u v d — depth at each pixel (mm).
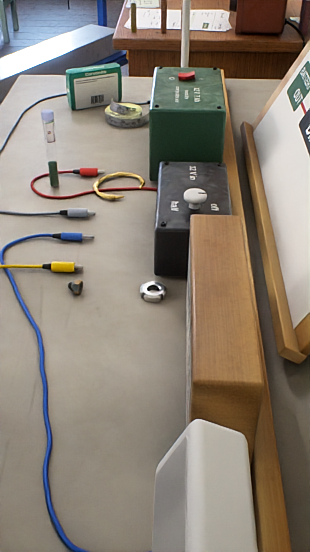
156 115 746
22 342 563
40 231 713
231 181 748
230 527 176
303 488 442
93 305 606
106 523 420
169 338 568
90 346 559
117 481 446
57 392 515
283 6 1161
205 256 484
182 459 197
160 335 571
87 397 510
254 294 573
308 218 608
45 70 2571
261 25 1186
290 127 755
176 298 615
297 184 666
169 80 822
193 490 183
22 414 496
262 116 874
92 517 424
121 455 464
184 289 626
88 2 4634
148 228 718
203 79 825
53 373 532
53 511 424
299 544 408
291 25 1210
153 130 758
